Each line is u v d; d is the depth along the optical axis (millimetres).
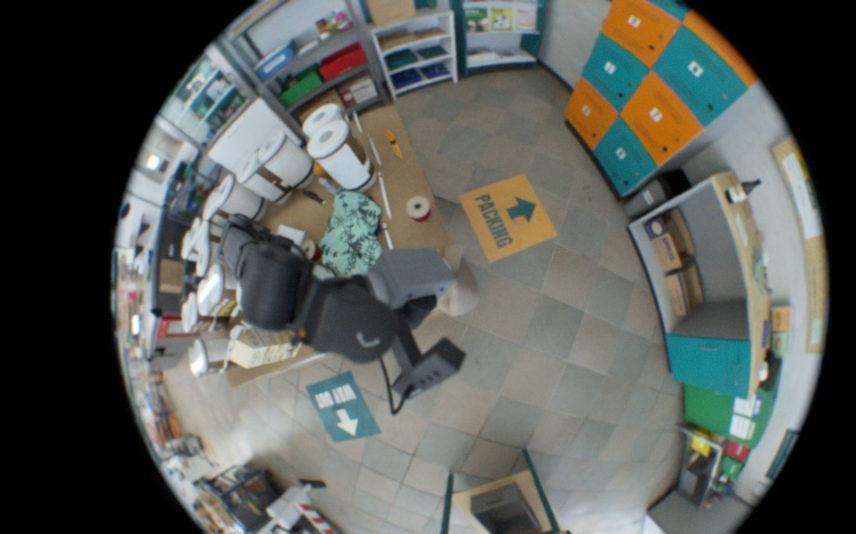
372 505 1170
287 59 516
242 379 541
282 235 575
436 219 584
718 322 795
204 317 391
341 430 1236
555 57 1254
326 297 144
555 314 1303
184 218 861
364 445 1229
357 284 223
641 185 1107
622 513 1120
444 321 1302
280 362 550
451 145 1402
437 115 1432
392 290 241
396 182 595
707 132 420
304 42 547
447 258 379
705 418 869
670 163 793
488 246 1337
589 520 1131
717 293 947
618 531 1078
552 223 1350
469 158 1391
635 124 784
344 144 394
